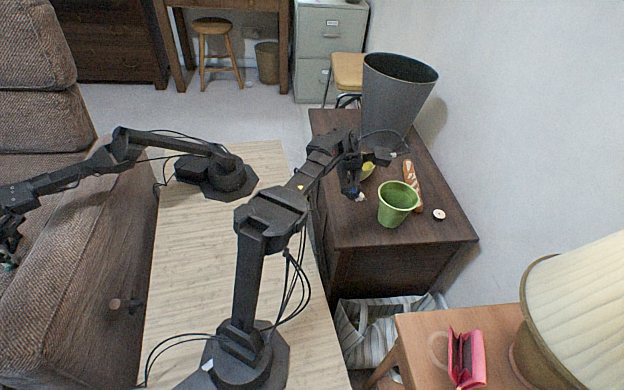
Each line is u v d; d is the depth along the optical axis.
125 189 0.971
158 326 0.772
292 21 2.420
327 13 2.023
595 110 0.679
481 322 0.714
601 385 0.424
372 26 2.101
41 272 0.706
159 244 0.934
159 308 0.803
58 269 0.719
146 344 0.742
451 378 0.581
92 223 0.827
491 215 1.013
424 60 1.416
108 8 2.000
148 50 2.211
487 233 1.035
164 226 0.981
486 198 1.035
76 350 0.715
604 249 0.445
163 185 1.102
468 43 1.101
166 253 0.915
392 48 1.775
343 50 2.209
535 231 0.845
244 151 1.272
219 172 1.055
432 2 1.331
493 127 0.991
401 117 1.073
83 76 2.285
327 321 0.818
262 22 2.591
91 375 0.777
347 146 0.721
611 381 0.416
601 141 0.669
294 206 0.538
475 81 1.071
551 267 0.524
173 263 0.895
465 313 0.726
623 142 0.627
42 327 0.640
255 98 2.467
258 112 2.331
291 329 0.795
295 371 0.729
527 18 0.848
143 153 1.123
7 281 0.820
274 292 0.861
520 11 0.871
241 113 2.301
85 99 2.250
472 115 1.092
